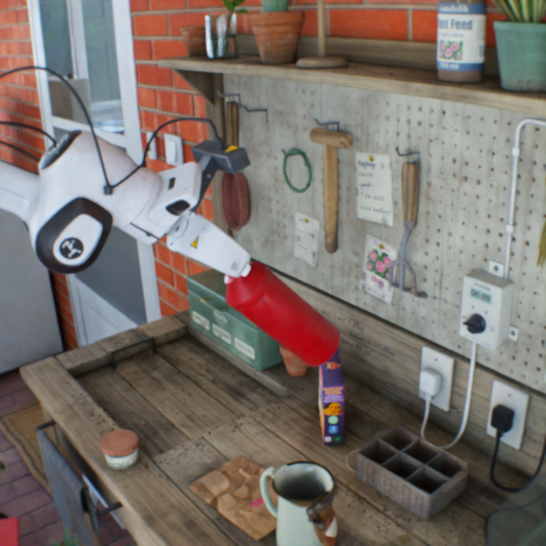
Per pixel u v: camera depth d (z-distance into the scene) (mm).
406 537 979
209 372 1510
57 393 1388
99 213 816
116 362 1563
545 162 916
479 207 1036
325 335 1046
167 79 1776
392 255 1225
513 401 1060
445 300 1156
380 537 984
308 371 1441
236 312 1456
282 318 1001
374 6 1135
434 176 1092
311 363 1067
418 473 1045
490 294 1016
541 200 940
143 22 1797
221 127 1541
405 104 1096
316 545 932
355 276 1327
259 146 1461
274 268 1556
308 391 1370
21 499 2331
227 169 883
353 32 1190
